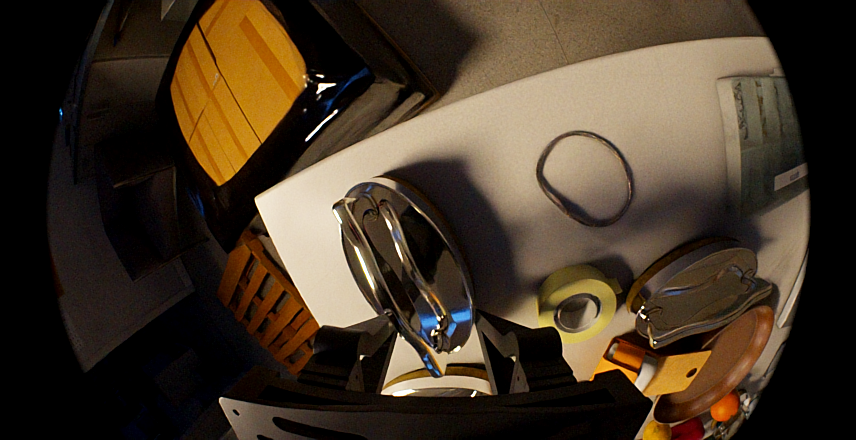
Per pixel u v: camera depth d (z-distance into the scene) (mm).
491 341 134
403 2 909
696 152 123
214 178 764
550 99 142
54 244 598
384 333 137
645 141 133
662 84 118
